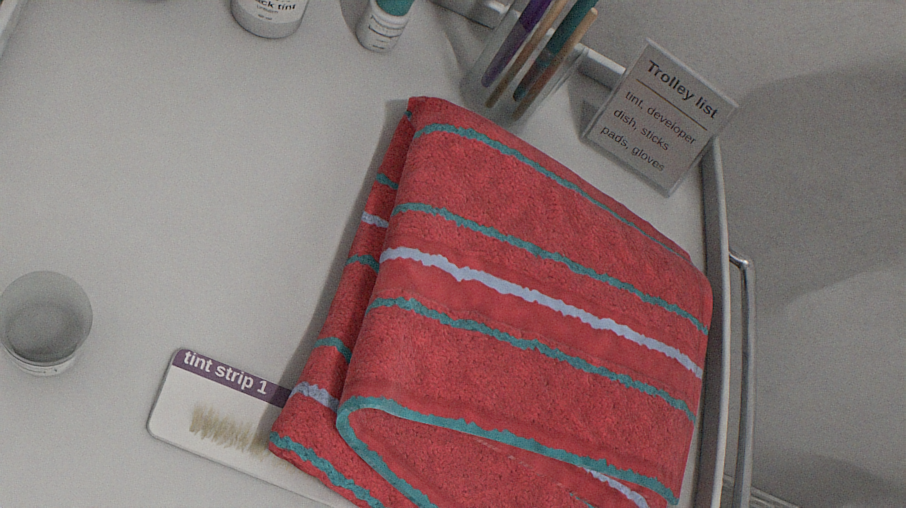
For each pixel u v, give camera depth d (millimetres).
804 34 437
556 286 422
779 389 874
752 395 450
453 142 430
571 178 444
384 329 397
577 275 425
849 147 501
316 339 440
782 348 793
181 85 475
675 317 424
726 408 422
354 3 500
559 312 418
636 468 399
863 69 441
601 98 498
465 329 412
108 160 460
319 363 413
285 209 458
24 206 450
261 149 467
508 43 439
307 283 448
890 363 717
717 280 453
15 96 467
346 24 495
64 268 443
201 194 457
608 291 424
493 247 425
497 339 412
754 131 541
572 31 404
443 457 407
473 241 425
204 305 442
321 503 419
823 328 719
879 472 946
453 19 504
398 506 404
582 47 482
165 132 466
